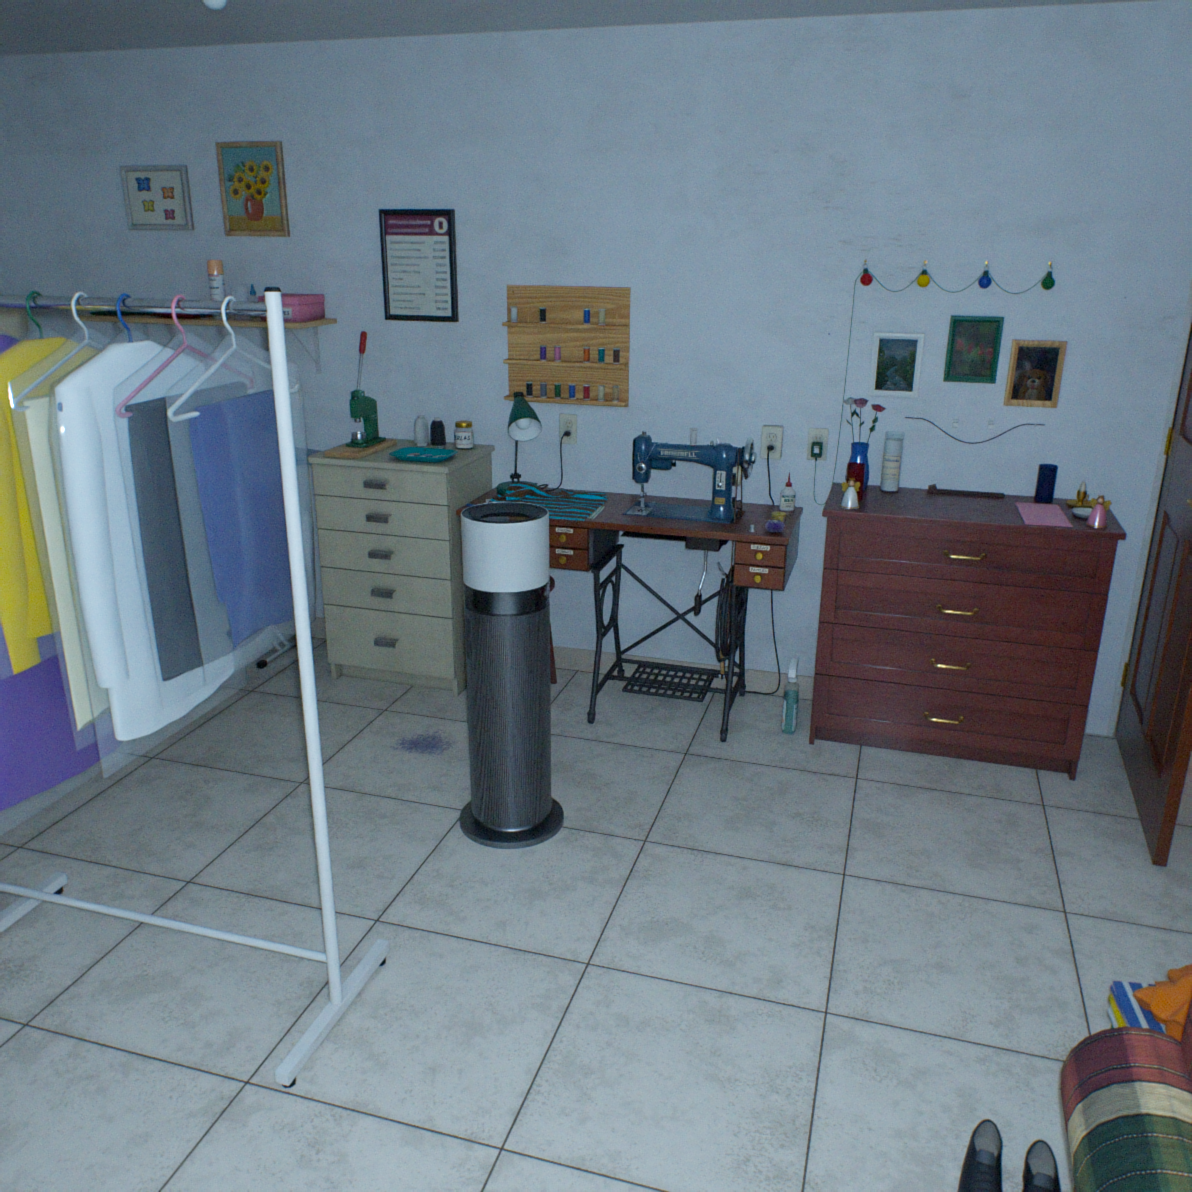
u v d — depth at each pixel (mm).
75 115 4144
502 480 4104
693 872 2915
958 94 3249
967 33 3192
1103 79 3129
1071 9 3098
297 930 2661
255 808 3221
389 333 4048
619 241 3687
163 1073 2207
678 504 3766
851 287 3514
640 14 3281
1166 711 3022
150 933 2645
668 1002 2422
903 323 3502
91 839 3051
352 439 3899
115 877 2873
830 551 3397
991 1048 2292
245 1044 2287
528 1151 2026
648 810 3226
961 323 3434
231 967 2526
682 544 3972
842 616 3453
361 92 3786
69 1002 2407
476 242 3837
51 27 3565
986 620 3329
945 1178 1975
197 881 2858
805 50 3333
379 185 3875
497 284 3863
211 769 3451
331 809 3218
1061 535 3176
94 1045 2281
